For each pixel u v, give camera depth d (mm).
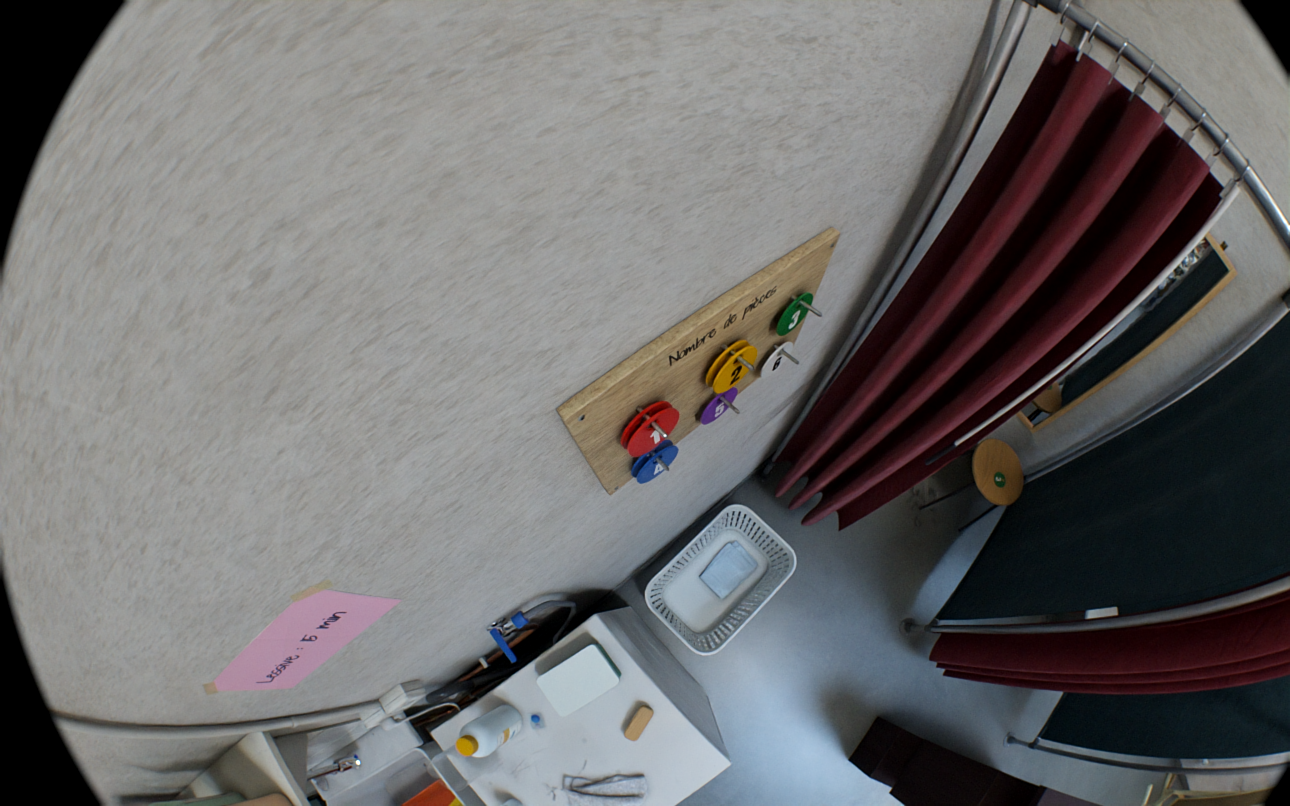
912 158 474
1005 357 565
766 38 188
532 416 344
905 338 713
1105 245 358
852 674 1573
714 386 480
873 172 430
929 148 486
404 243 156
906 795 924
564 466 463
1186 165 152
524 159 169
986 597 1288
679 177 250
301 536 218
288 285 122
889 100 322
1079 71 203
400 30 82
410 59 95
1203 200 186
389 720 609
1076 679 674
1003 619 1632
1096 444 1250
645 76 170
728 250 362
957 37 283
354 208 125
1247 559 249
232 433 134
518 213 192
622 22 136
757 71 208
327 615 300
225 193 74
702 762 780
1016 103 608
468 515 384
